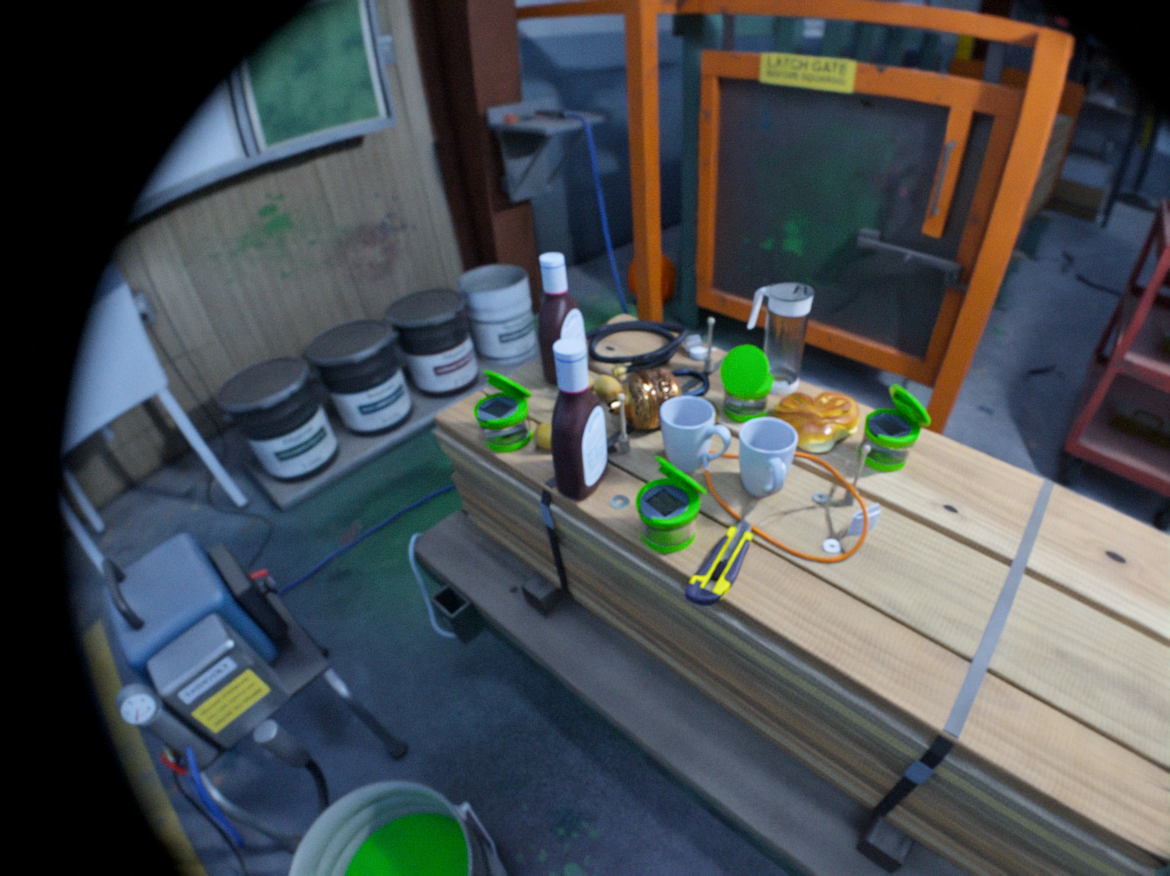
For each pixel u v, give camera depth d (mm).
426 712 1296
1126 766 535
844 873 777
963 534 786
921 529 793
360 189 2137
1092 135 4019
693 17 1797
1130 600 696
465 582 1168
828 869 782
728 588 708
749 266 2215
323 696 1313
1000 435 2105
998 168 1445
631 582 862
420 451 2014
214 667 805
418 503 1804
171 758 782
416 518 1766
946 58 7654
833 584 725
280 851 1041
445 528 1281
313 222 2048
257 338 2073
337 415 2167
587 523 839
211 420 2053
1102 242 4033
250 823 918
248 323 2018
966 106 1400
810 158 1808
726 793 867
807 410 927
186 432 1541
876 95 1561
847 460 904
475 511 1124
